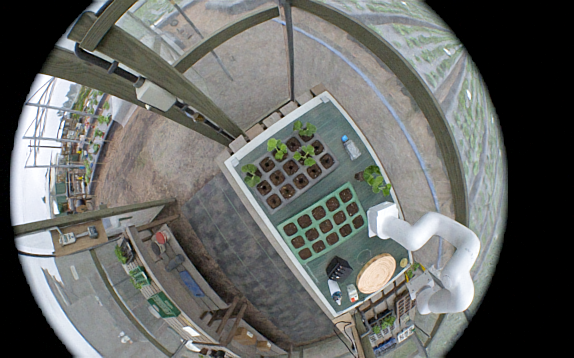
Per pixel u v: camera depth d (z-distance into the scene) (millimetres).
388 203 442
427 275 212
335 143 518
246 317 1588
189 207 1619
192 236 1648
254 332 1316
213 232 1566
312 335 1382
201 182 1565
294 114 549
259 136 587
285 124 560
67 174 1736
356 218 462
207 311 1495
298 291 1397
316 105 525
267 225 603
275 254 1428
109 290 670
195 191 1590
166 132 1661
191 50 338
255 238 1461
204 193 1559
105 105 1791
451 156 140
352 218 464
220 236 1550
